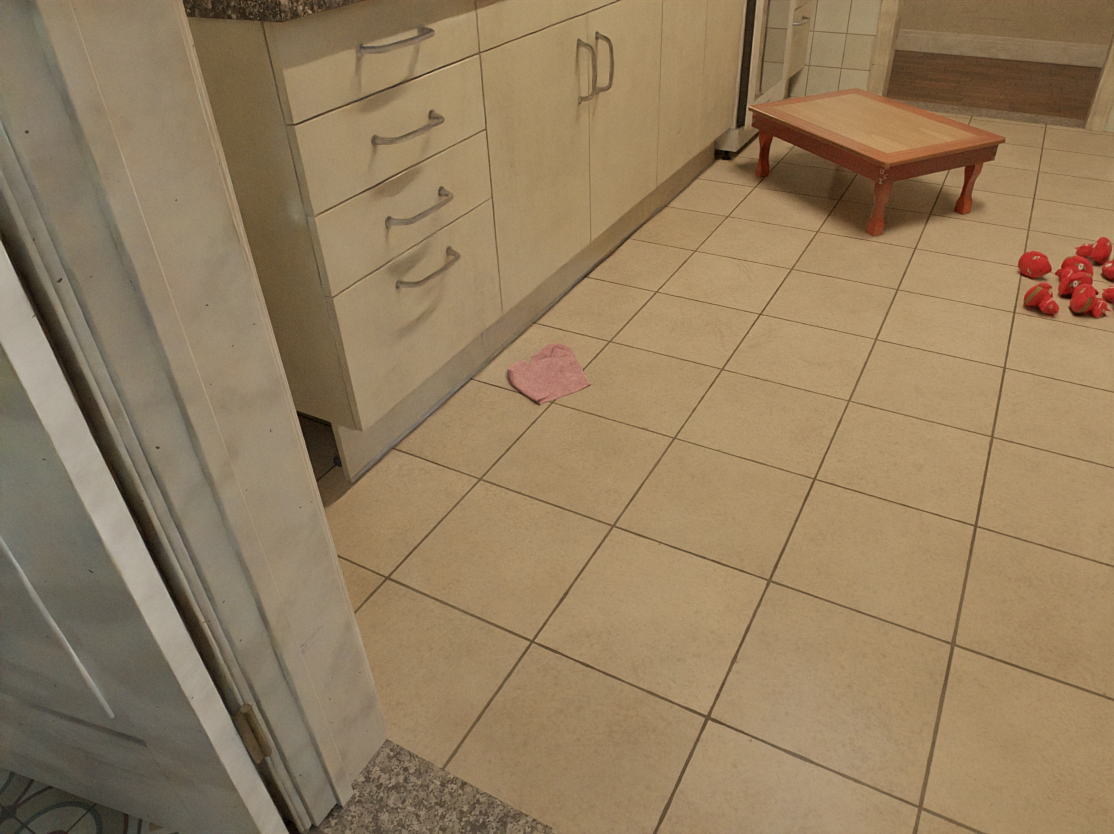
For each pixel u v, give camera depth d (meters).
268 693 0.890
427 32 1.309
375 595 1.380
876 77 3.577
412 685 1.229
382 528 1.514
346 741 1.061
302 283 1.355
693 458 1.646
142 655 0.753
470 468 1.648
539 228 1.896
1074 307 2.043
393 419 1.693
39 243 0.551
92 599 0.717
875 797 1.056
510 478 1.618
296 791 1.008
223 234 0.676
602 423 1.755
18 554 0.726
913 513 1.490
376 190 1.363
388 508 1.559
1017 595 1.321
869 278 2.262
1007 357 1.906
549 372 1.898
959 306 2.114
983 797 1.048
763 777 1.087
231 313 0.706
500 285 1.809
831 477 1.582
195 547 0.741
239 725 0.862
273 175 1.246
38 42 0.506
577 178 1.998
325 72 1.193
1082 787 1.051
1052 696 1.165
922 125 2.580
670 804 1.062
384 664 1.263
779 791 1.069
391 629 1.319
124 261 0.598
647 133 2.304
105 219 0.580
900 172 2.367
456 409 1.819
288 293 1.389
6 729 1.015
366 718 1.090
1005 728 1.127
